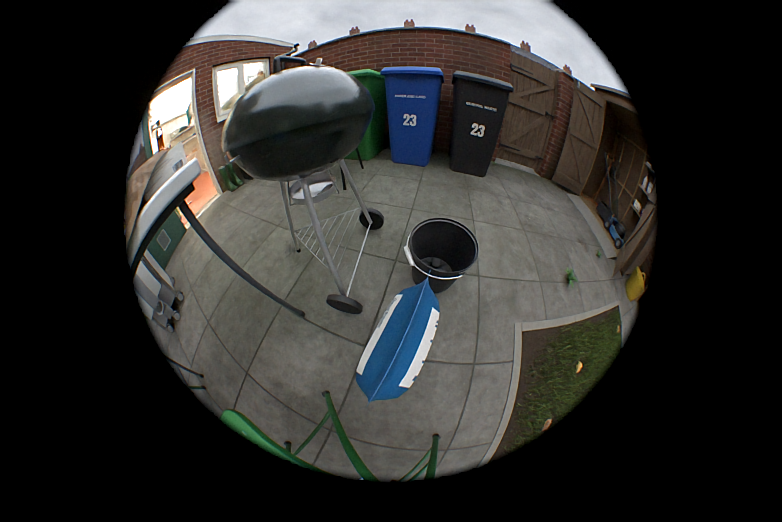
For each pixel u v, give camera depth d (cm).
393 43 132.3
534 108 133.9
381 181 147.6
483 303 62.0
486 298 63.7
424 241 76.3
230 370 22.9
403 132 153.3
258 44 91.7
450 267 78.7
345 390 34.6
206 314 39.6
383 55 147.1
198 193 165.3
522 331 46.2
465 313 59.5
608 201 95.8
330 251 87.5
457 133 138.3
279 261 79.6
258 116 19.0
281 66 159.3
